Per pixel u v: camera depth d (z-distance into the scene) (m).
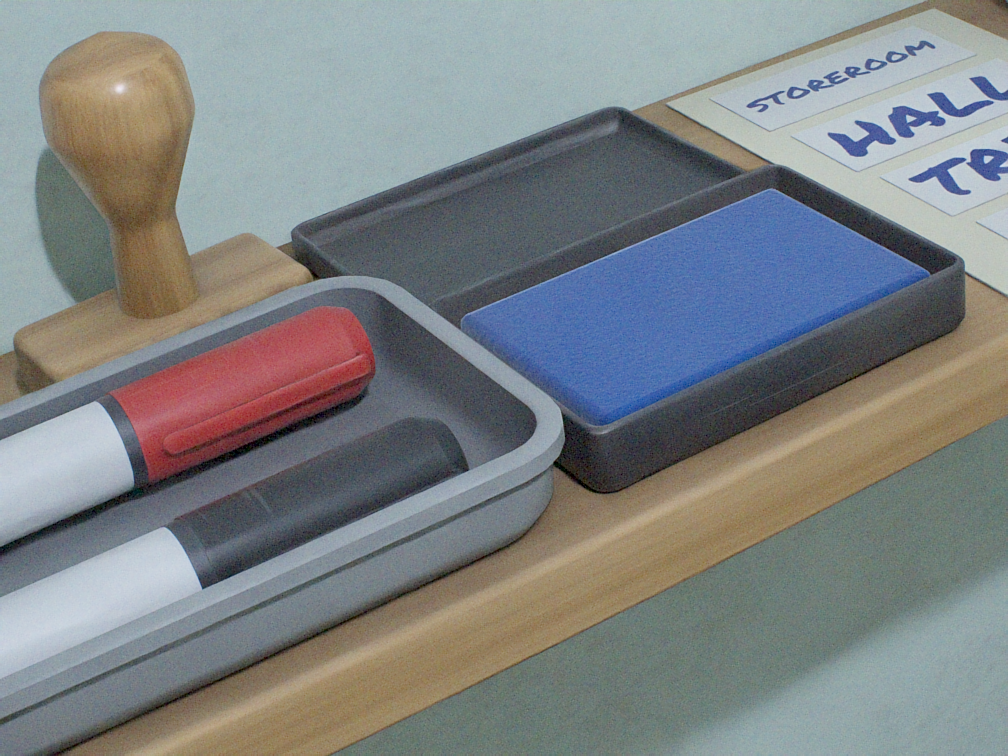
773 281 0.390
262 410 0.366
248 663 0.325
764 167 0.426
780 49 0.510
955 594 0.633
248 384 0.367
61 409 0.370
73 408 0.371
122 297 0.397
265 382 0.368
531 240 0.433
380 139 0.457
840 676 0.617
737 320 0.379
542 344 0.380
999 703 0.669
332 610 0.328
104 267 0.432
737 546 0.366
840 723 0.626
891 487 0.596
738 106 0.482
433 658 0.337
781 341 0.372
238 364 0.368
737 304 0.384
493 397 0.359
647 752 0.582
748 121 0.475
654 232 0.416
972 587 0.636
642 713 0.575
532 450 0.336
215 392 0.364
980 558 0.632
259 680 0.325
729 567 0.571
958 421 0.386
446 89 0.461
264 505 0.329
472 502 0.331
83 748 0.315
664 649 0.570
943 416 0.383
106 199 0.382
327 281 0.392
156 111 0.372
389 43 0.449
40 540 0.361
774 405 0.369
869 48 0.502
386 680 0.333
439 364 0.374
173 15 0.418
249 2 0.427
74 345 0.391
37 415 0.368
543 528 0.352
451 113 0.464
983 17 0.515
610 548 0.349
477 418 0.368
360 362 0.374
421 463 0.338
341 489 0.333
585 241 0.407
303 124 0.445
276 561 0.318
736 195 0.424
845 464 0.373
